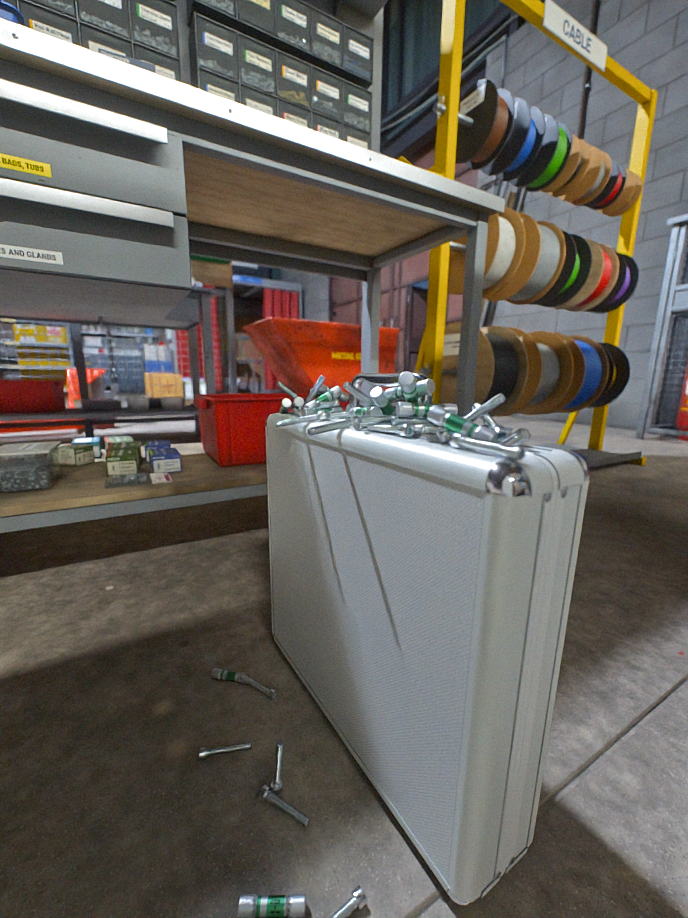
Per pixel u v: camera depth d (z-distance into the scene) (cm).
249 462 100.8
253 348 1039.8
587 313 372.8
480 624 25.4
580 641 64.9
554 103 378.7
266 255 135.0
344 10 132.2
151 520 116.9
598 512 128.7
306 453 44.7
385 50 602.2
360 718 40.6
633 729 49.2
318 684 48.9
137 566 88.6
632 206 185.3
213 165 85.4
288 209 107.4
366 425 38.0
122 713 50.0
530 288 158.0
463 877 29.8
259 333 287.0
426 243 124.4
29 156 59.2
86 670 57.2
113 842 36.1
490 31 434.3
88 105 59.0
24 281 69.0
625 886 33.4
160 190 68.4
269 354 301.5
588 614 72.4
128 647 62.1
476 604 25.5
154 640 63.9
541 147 150.0
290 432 47.6
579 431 334.6
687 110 296.4
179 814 38.5
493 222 134.3
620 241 198.9
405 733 34.1
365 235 126.3
